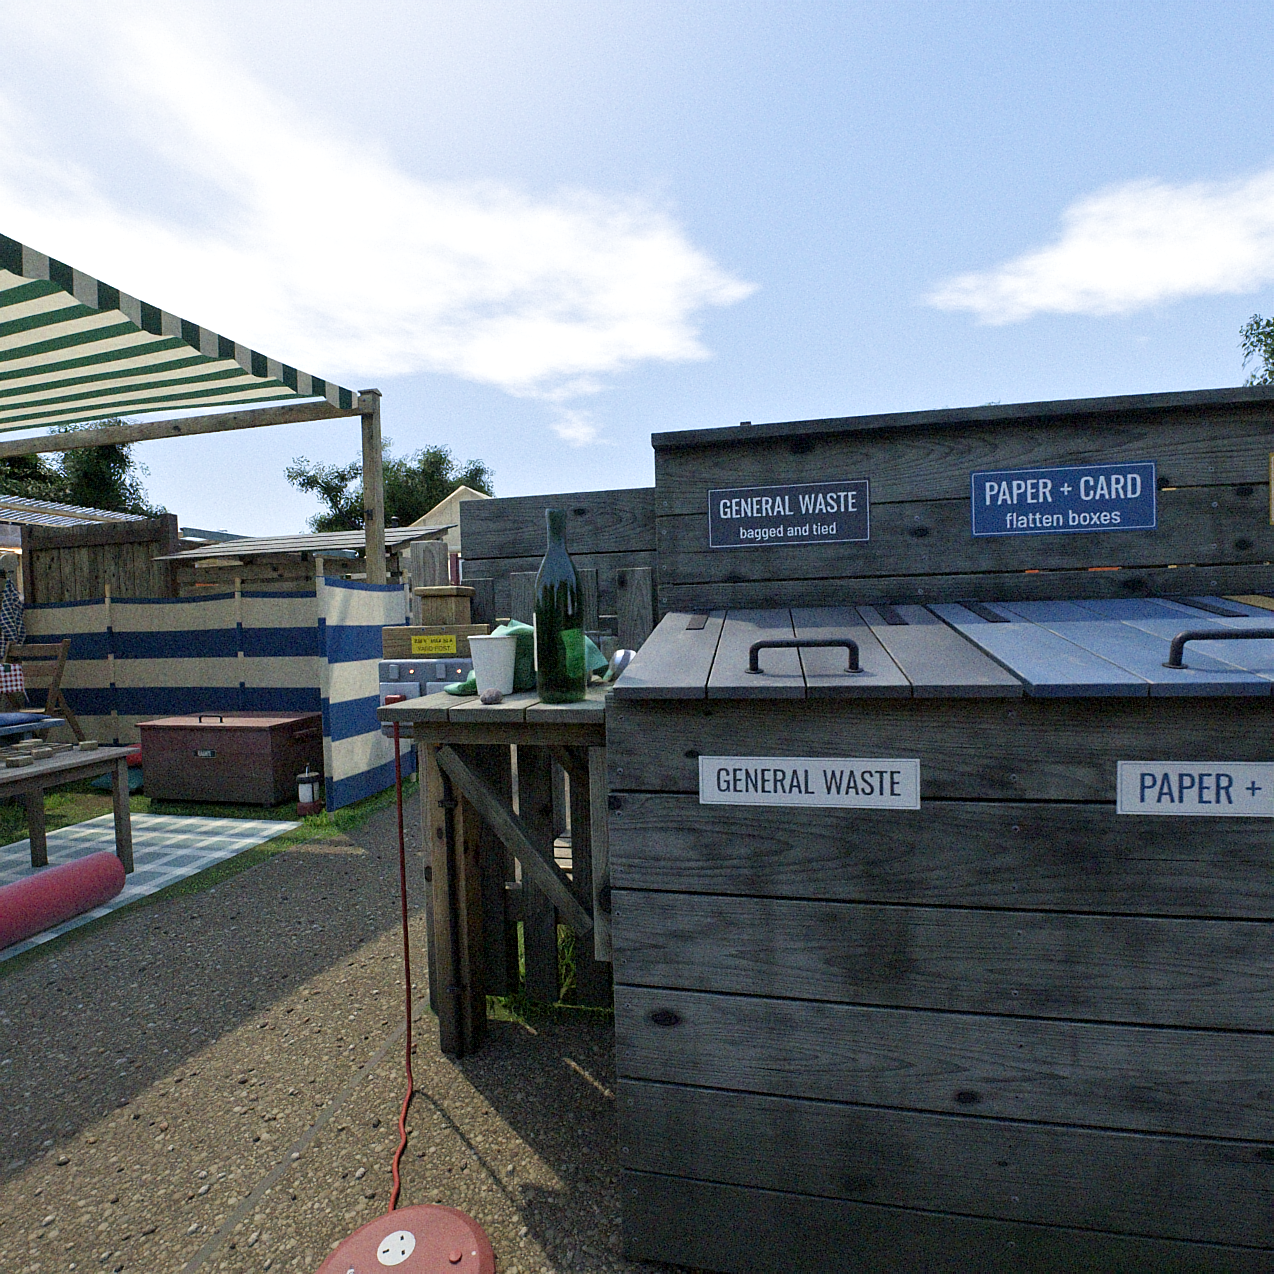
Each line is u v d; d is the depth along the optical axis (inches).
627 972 32.52
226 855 97.31
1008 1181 29.09
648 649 37.35
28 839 106.17
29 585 168.51
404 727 48.63
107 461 746.97
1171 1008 27.50
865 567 45.97
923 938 29.54
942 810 29.15
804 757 30.34
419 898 80.97
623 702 32.04
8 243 80.85
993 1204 29.26
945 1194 29.69
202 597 152.54
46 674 144.98
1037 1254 28.96
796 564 46.94
